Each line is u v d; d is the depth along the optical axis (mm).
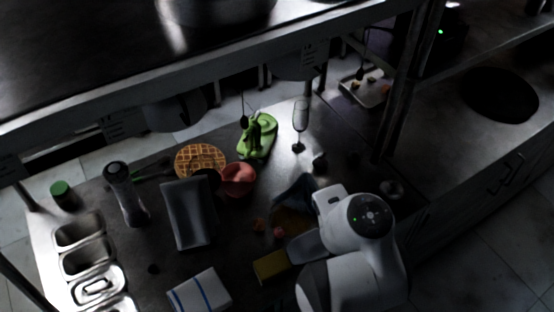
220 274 1149
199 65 672
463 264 2092
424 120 1597
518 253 2132
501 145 1511
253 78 3119
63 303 1076
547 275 2035
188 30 725
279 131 1542
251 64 735
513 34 1386
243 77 3125
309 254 747
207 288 1102
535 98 1688
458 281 2028
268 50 735
